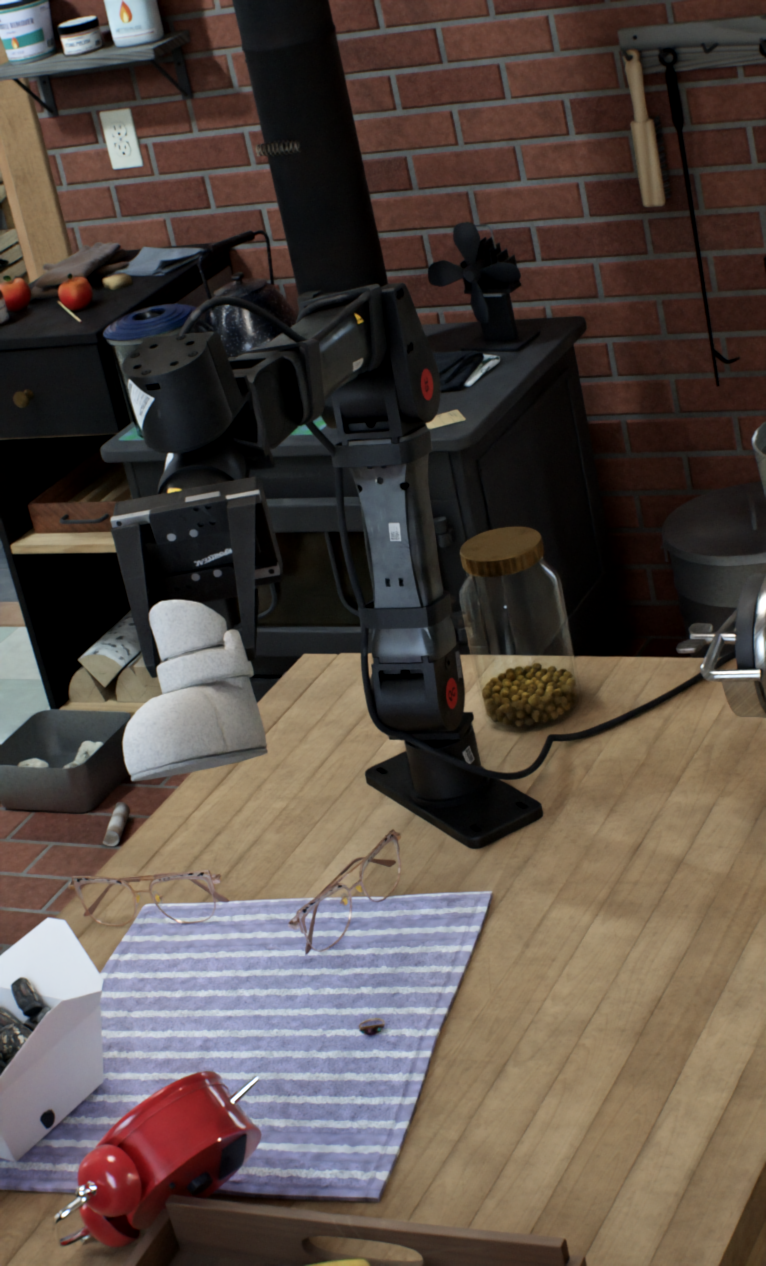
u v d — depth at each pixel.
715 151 3.811
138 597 1.467
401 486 1.870
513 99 3.919
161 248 4.270
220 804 2.079
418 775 1.972
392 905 1.852
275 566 1.513
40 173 4.398
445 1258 1.403
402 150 4.051
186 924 1.888
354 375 1.781
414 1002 1.718
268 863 1.963
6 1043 1.693
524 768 2.027
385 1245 1.472
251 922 1.871
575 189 3.949
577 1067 1.609
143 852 2.025
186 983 1.805
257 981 1.787
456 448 3.468
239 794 2.089
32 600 4.293
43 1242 1.542
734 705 1.767
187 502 1.481
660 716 2.064
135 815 4.088
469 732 1.964
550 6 3.806
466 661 2.249
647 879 1.818
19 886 3.928
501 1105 1.586
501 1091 1.601
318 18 3.569
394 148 4.052
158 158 4.260
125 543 1.477
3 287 4.096
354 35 3.982
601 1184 1.485
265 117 3.641
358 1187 1.527
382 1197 1.518
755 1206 1.455
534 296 4.080
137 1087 1.685
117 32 4.050
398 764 2.059
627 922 1.767
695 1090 1.557
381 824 1.986
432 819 1.962
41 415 4.024
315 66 3.586
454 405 3.595
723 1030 1.613
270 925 1.861
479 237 3.719
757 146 3.776
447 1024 1.690
